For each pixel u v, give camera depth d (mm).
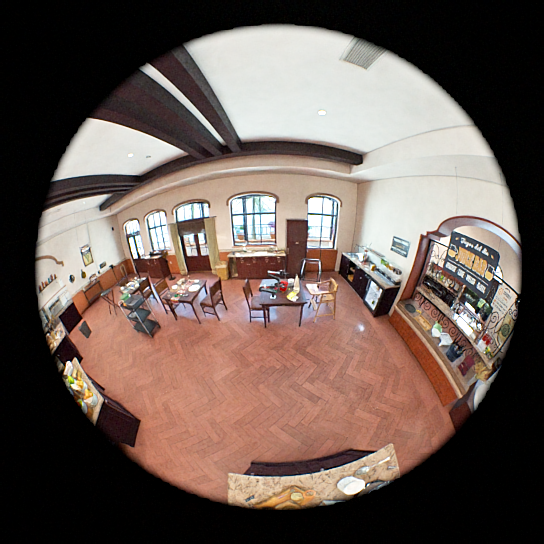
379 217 3183
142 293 2595
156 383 1176
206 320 2897
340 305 3432
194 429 719
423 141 629
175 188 3670
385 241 3061
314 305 3008
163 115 500
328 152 2340
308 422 1035
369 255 3855
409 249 2216
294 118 1344
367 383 1430
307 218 4577
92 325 1301
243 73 356
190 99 459
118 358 1142
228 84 487
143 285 2664
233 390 1502
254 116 1267
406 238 2279
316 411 1186
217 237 4603
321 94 695
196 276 4935
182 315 2933
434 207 1322
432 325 1497
